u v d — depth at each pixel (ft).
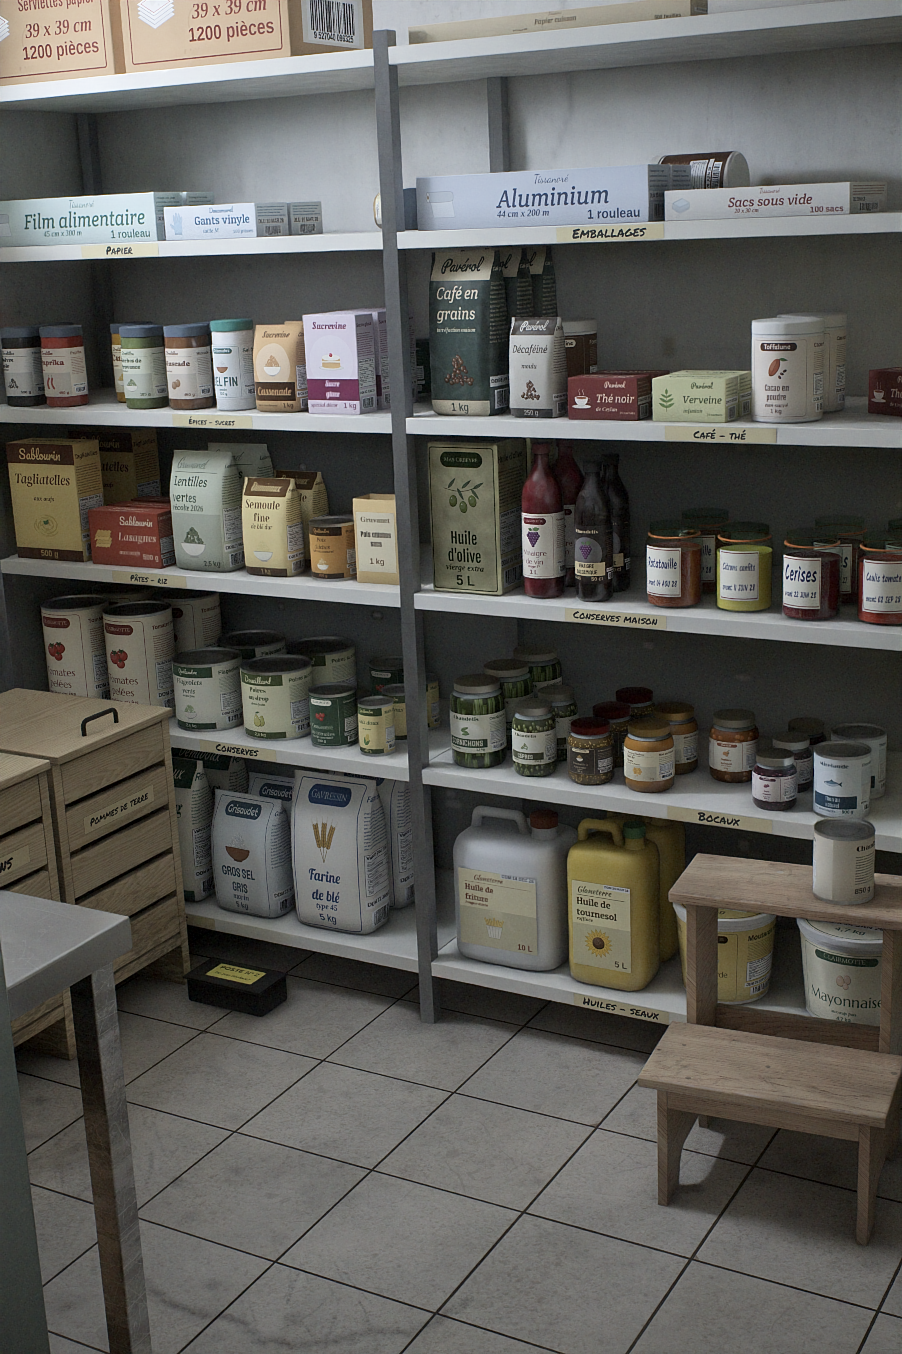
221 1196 9.534
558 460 10.523
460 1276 8.722
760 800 9.966
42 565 12.181
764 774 9.910
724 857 9.803
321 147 11.937
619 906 10.628
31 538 12.318
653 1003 10.619
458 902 11.295
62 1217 9.398
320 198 12.046
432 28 9.762
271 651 12.417
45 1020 10.916
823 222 8.820
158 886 11.821
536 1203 9.335
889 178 10.081
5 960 5.688
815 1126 8.762
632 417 9.745
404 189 10.965
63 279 12.891
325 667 12.082
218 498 11.408
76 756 10.862
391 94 9.879
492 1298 8.533
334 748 11.485
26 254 11.526
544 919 10.998
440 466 10.451
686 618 9.776
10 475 12.260
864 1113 8.553
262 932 12.024
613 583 10.425
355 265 12.042
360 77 10.621
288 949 12.741
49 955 5.712
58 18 11.030
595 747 10.454
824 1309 8.338
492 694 10.869
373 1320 8.403
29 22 11.152
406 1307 8.492
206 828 12.433
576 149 11.005
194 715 11.980
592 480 10.068
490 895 11.105
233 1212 9.375
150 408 11.515
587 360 10.378
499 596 10.488
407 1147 9.954
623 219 9.458
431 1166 9.744
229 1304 8.576
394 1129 10.157
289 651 12.167
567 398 10.399
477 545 10.464
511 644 12.058
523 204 9.741
